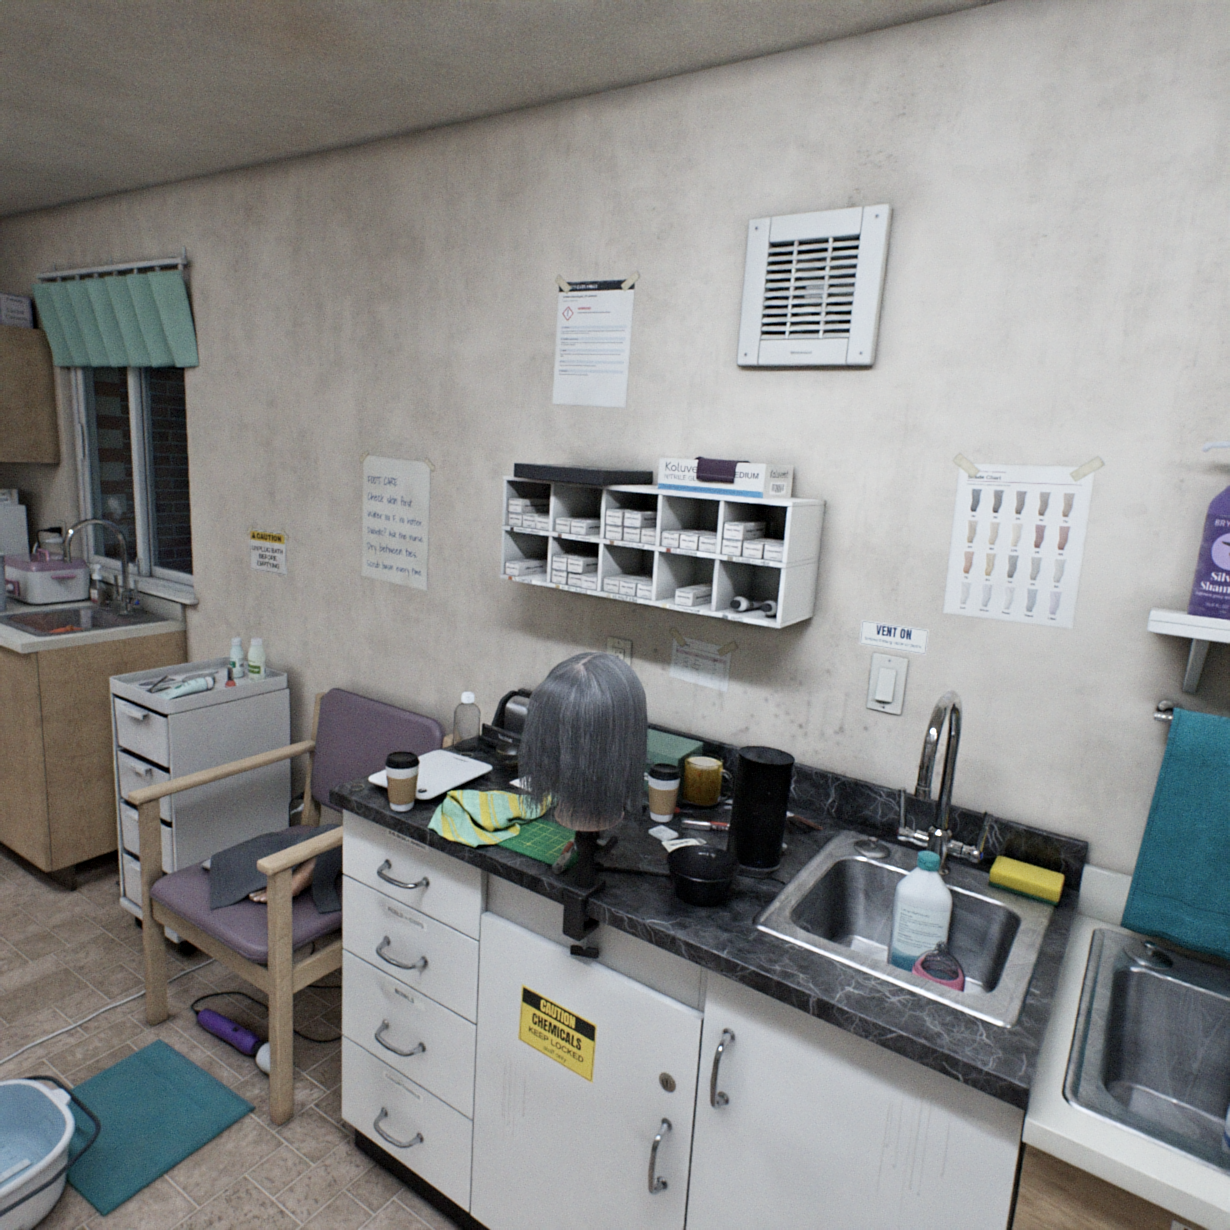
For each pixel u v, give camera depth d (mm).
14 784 2872
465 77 1807
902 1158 1139
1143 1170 949
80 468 3437
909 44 1483
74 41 1778
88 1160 1855
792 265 1624
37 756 2740
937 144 1477
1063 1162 1023
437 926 1621
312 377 2502
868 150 1542
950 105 1459
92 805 2902
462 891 1568
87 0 1600
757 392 1720
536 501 1936
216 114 2127
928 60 1470
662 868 1467
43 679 2713
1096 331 1380
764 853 1463
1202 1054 1294
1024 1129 1014
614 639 1996
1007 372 1459
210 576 2945
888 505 1601
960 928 1460
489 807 1592
